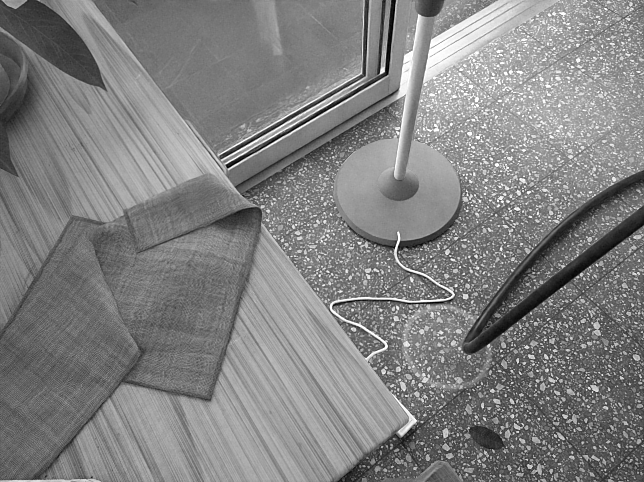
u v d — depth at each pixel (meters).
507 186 1.362
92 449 0.340
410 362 1.142
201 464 0.332
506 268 1.244
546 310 1.186
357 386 0.351
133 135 0.476
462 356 1.143
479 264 1.253
